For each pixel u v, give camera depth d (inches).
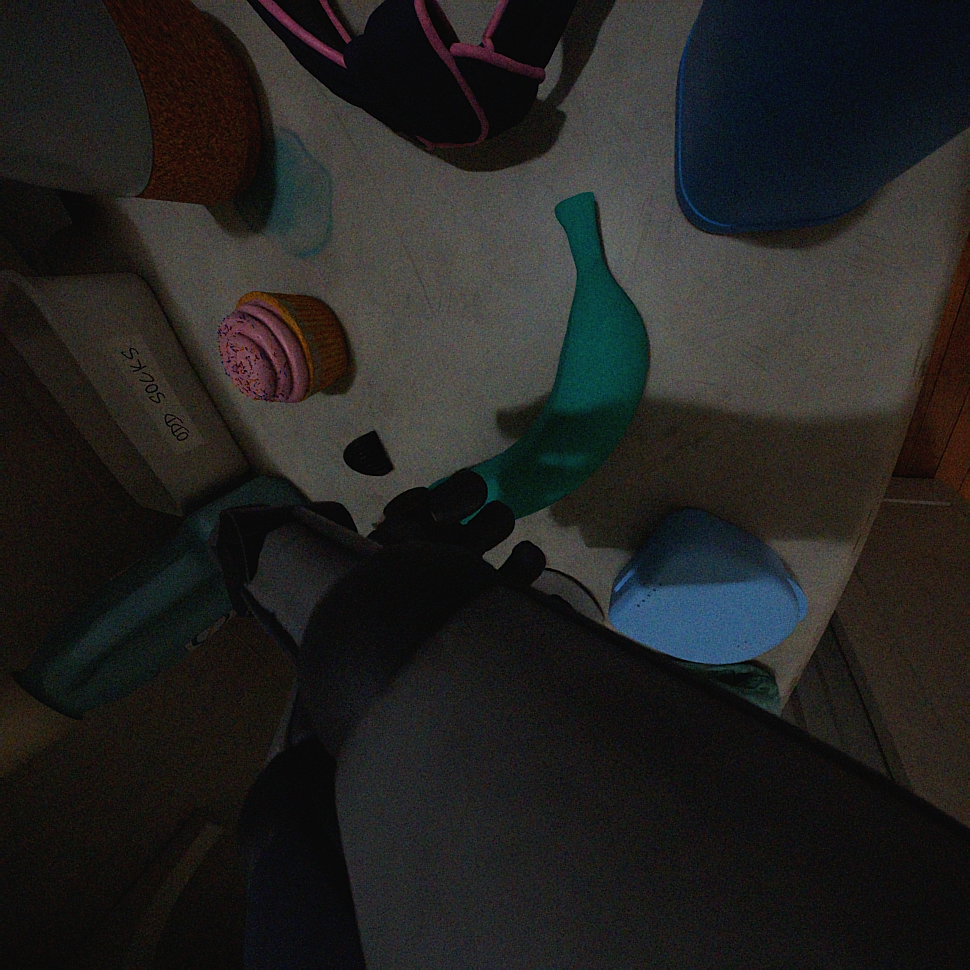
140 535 13.41
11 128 3.01
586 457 5.15
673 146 3.57
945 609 17.91
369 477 9.73
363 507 10.77
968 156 2.62
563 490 5.77
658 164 3.74
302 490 11.74
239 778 17.03
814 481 5.15
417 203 5.07
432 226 5.20
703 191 3.12
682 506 6.41
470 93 2.86
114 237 8.12
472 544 3.94
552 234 4.67
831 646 21.87
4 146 3.09
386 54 2.44
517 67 2.75
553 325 5.44
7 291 6.83
